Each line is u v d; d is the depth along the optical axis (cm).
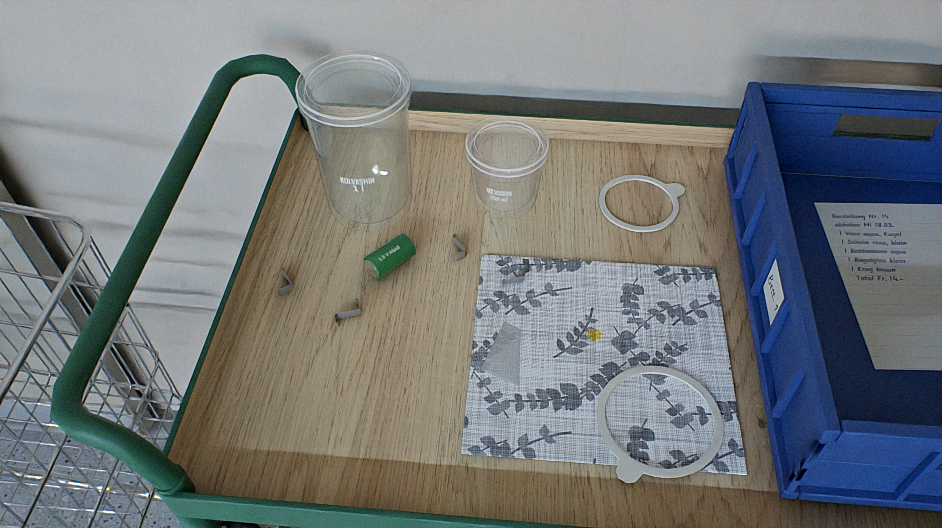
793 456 61.4
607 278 77.5
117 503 154.5
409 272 78.3
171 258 128.3
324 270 78.5
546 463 64.8
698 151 90.2
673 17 87.2
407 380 70.0
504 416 67.4
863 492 60.8
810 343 58.1
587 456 65.0
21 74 101.7
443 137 91.8
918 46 87.2
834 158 84.3
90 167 113.8
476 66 94.5
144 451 57.3
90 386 86.0
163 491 60.0
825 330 72.1
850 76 90.9
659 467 64.3
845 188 84.4
